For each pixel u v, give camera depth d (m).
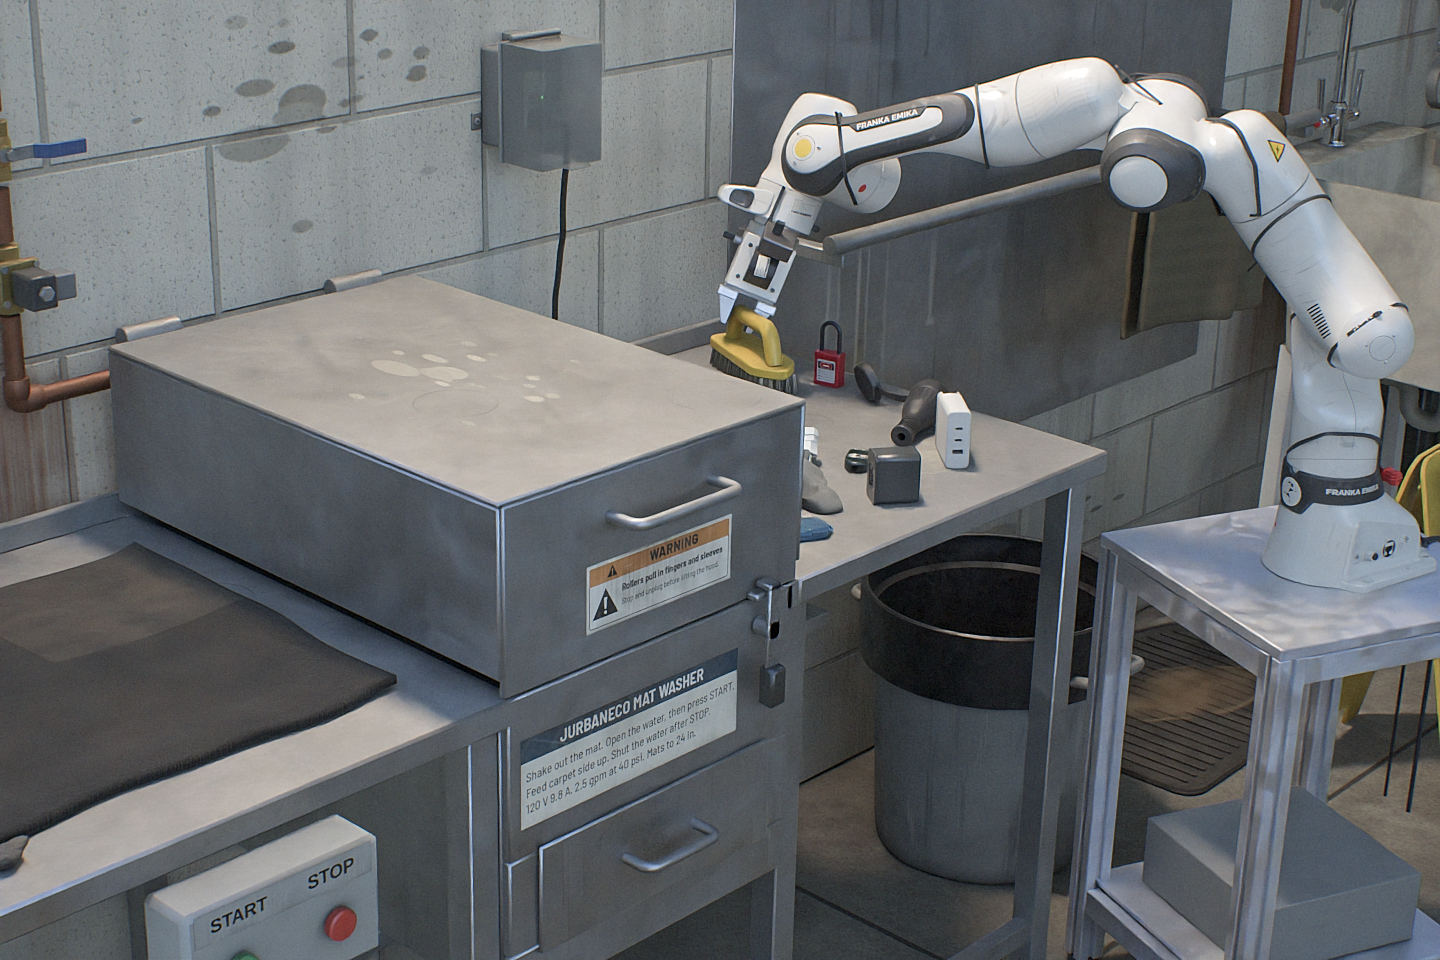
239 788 1.958
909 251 3.554
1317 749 3.273
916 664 3.314
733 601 2.333
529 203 2.941
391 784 2.292
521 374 2.386
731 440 2.263
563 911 2.255
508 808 2.166
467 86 2.813
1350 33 4.270
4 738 2.017
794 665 2.459
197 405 2.347
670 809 2.337
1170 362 4.230
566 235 3.005
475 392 2.329
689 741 2.340
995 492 2.656
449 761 2.147
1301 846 3.084
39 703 2.083
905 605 3.590
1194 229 3.750
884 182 2.913
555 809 2.214
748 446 2.285
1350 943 3.015
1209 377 4.360
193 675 2.145
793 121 2.963
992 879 3.436
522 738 2.153
